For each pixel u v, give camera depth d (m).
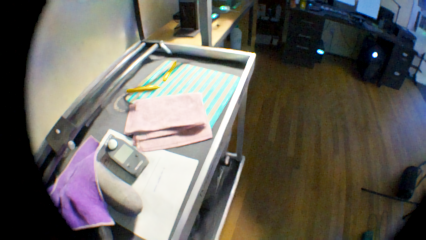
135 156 0.375
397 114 1.716
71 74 0.476
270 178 1.261
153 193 0.336
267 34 2.798
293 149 1.445
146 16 0.826
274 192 1.178
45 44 0.330
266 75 2.166
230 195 0.930
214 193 0.935
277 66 2.314
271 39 2.729
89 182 0.262
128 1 0.669
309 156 1.391
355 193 1.104
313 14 1.789
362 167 1.269
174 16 1.004
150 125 0.454
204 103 0.537
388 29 1.812
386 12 1.694
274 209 1.082
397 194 0.968
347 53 2.596
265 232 0.959
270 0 2.443
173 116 0.476
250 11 1.485
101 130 0.444
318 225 0.961
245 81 0.578
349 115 1.719
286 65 2.340
